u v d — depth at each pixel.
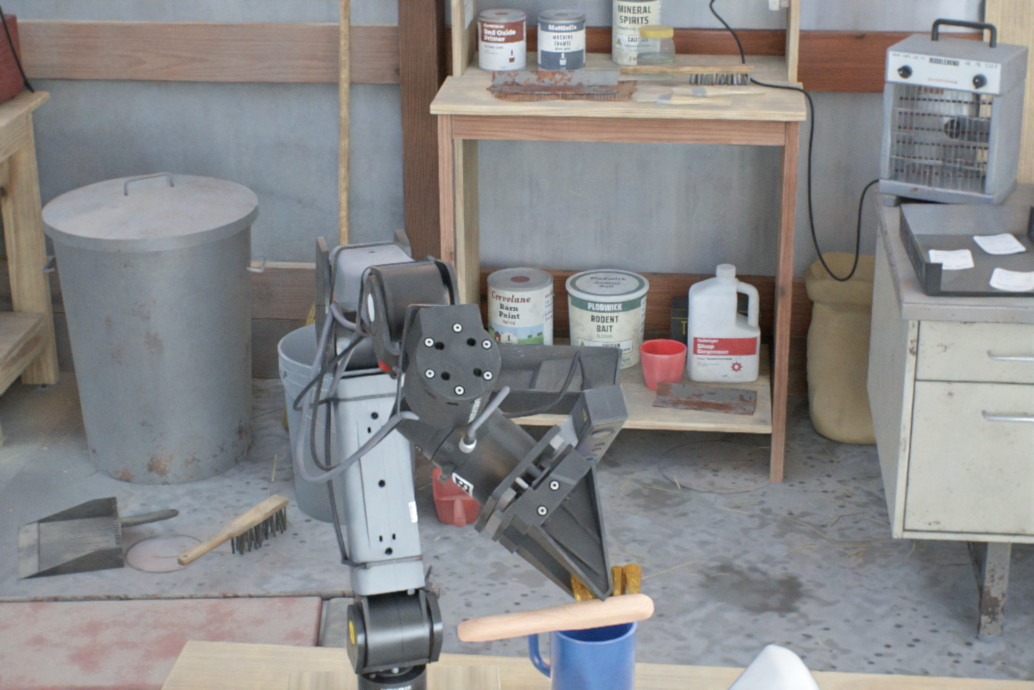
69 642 3.359
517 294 4.400
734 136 3.889
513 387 4.328
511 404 4.183
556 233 4.574
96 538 3.940
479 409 1.315
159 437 4.134
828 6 4.298
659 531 3.956
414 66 4.274
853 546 3.884
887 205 3.751
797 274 4.546
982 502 3.381
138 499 4.120
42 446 4.386
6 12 4.519
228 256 4.061
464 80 4.110
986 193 3.650
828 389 4.296
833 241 4.505
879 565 3.805
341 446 1.634
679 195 4.504
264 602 3.490
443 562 3.836
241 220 4.048
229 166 4.603
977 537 3.410
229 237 4.048
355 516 1.630
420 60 4.267
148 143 4.604
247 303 4.190
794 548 3.878
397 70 4.426
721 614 3.627
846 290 4.178
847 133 4.403
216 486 4.178
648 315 4.585
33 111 4.606
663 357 4.253
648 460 4.285
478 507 3.986
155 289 3.986
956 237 3.555
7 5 4.512
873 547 3.878
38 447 4.381
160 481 4.181
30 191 4.547
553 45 4.138
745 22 4.333
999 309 3.220
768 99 3.929
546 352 4.407
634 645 1.718
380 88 4.488
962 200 3.680
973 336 3.266
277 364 4.744
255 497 4.124
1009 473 3.354
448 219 4.020
